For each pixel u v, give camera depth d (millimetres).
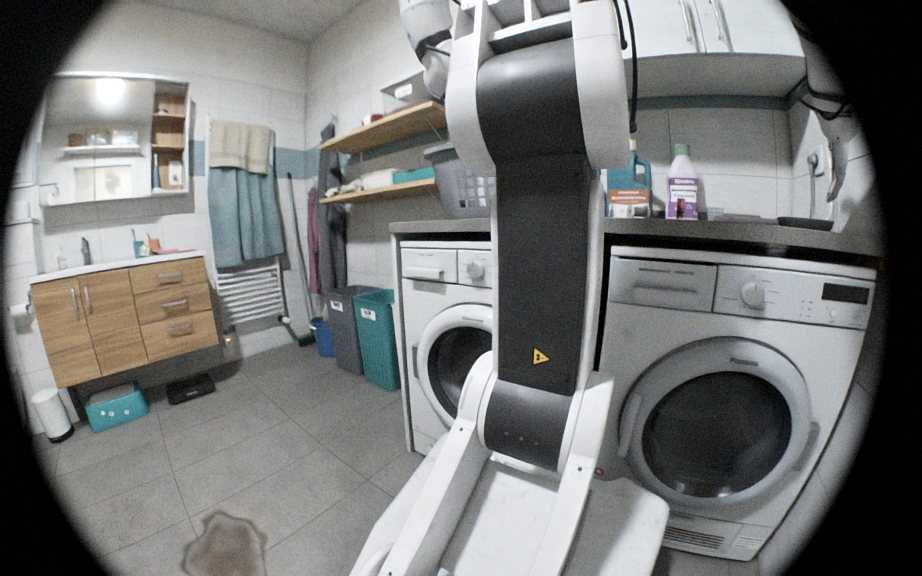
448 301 870
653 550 331
